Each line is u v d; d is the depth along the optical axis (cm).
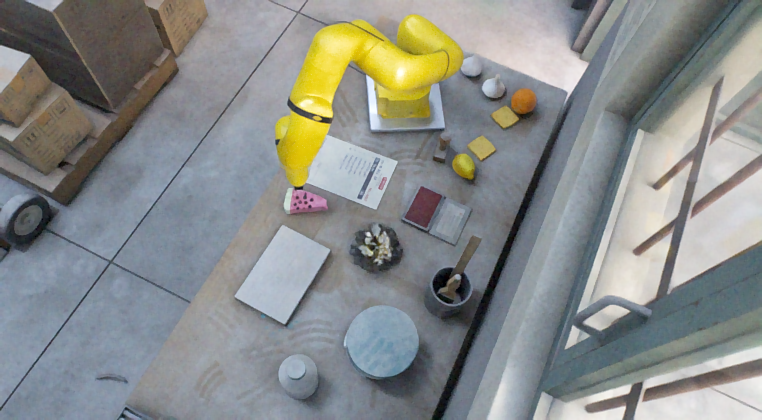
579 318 60.1
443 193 139.9
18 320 202.8
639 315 53.5
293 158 113.2
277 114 247.9
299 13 274.0
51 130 204.8
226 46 261.6
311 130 108.9
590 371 60.9
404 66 106.9
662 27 81.4
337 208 136.1
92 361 198.7
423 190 138.3
